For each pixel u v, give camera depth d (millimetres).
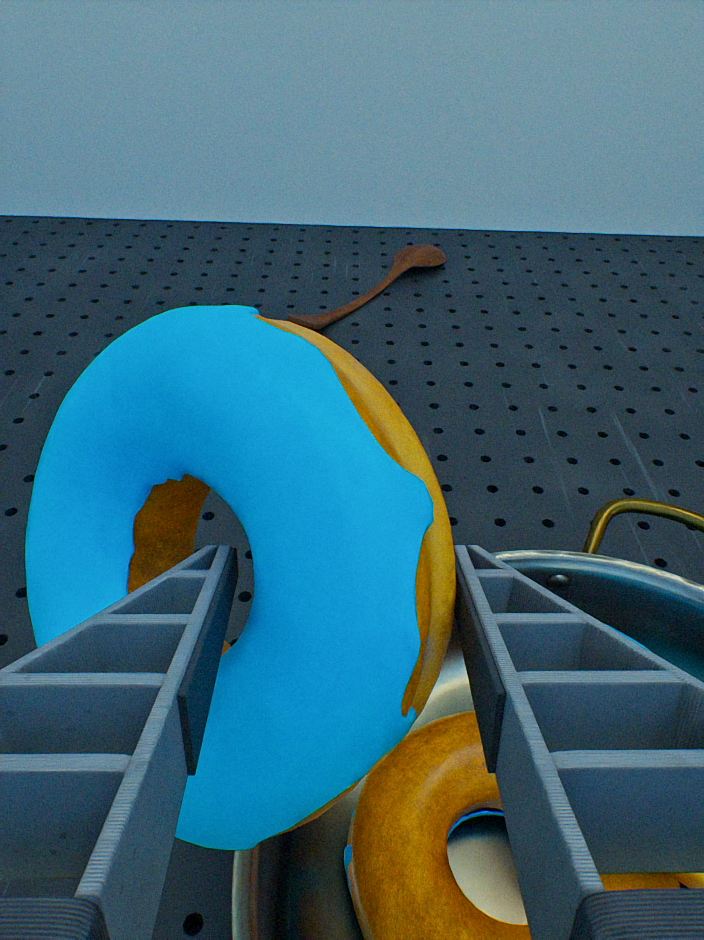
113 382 115
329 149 583
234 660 102
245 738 95
